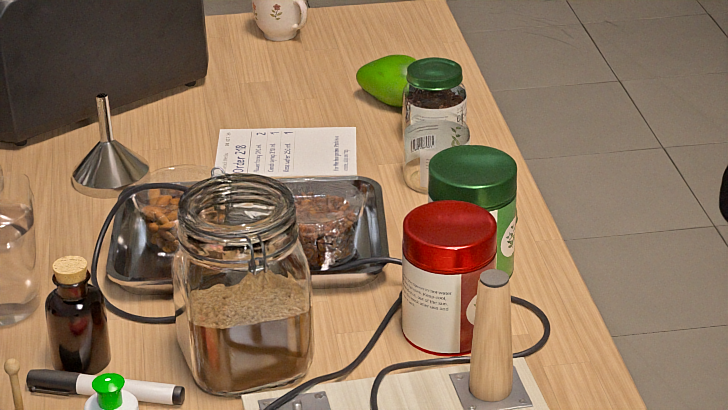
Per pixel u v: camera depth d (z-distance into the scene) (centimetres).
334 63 188.7
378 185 158.8
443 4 203.1
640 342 286.5
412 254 134.8
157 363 137.9
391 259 146.1
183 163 168.4
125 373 136.8
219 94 182.2
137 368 137.4
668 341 286.6
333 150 170.1
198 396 133.9
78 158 169.7
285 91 182.6
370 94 181.6
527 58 388.4
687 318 292.8
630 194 331.5
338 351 139.1
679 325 291.0
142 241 154.8
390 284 148.0
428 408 129.1
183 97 181.7
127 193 150.9
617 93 371.4
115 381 95.6
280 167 167.1
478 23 406.4
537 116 362.1
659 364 280.7
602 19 407.3
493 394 129.0
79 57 171.2
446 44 192.8
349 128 174.3
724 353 283.2
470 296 135.3
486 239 133.8
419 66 169.0
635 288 301.5
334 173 165.8
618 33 399.9
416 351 138.9
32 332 142.2
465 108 169.5
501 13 411.5
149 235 152.7
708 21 405.3
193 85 184.1
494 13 411.6
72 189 164.0
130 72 176.1
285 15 191.4
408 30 196.4
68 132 174.8
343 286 146.9
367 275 145.3
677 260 309.6
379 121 175.9
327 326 142.3
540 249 152.8
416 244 133.8
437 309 135.8
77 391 133.5
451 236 134.3
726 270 306.4
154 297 146.7
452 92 171.4
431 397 130.3
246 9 416.3
